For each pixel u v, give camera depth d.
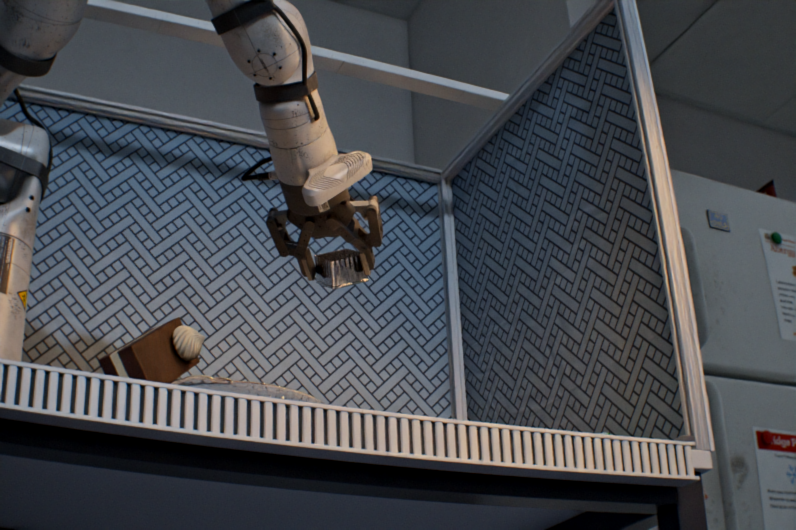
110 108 1.783
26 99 1.735
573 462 1.126
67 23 1.081
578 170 1.631
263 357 1.729
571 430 1.530
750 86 3.755
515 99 1.811
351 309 1.840
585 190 1.604
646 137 1.447
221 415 0.983
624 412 1.423
